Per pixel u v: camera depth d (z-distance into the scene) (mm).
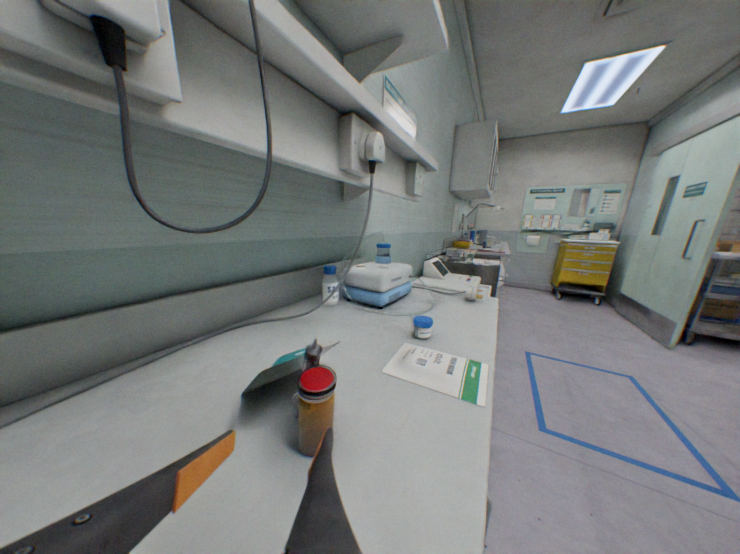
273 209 592
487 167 2096
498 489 1039
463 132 2128
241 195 516
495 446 1244
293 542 57
